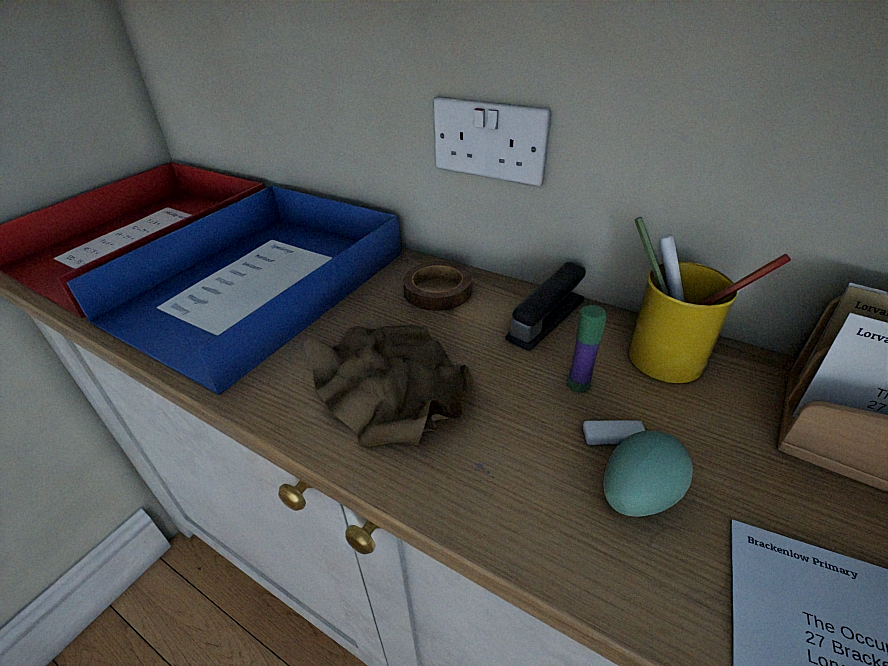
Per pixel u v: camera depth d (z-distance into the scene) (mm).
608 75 467
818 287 471
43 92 735
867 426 368
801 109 403
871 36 356
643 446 363
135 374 548
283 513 672
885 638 301
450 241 688
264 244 751
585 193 545
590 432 432
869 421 365
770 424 447
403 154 648
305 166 759
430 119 597
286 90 693
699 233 503
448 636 592
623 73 459
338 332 579
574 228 576
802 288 479
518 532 372
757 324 523
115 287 623
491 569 351
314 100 676
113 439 1018
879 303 406
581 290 618
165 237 661
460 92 557
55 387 885
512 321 538
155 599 1120
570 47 471
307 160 749
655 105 460
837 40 367
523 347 542
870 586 327
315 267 691
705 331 448
